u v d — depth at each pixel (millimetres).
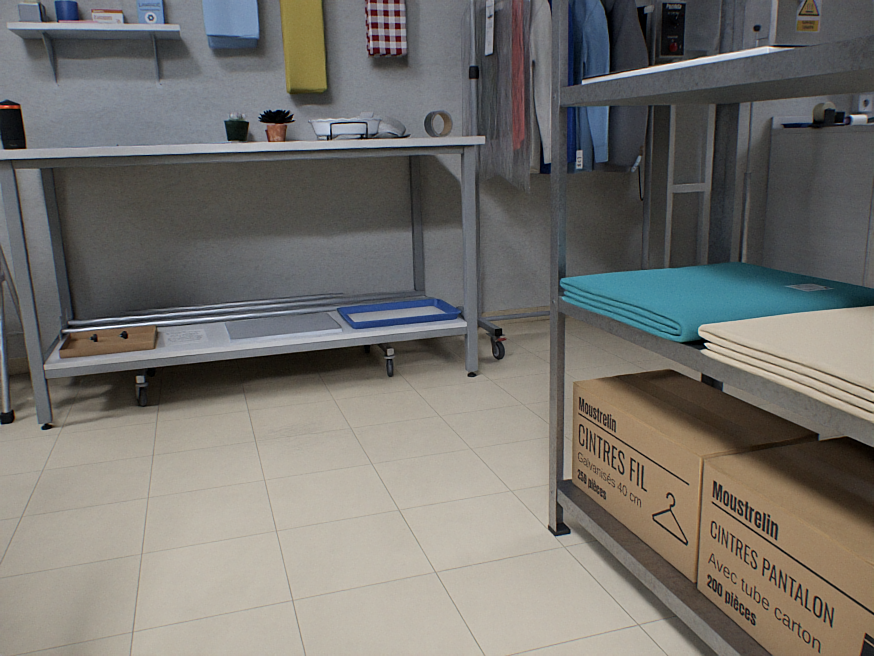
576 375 2924
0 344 2619
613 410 1532
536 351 3273
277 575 1619
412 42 3364
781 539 1099
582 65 3042
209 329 2895
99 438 2429
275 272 3400
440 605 1496
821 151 3696
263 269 3382
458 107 3488
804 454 1267
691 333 1189
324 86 3140
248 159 2530
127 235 3186
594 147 3138
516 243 3716
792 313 1197
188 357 2609
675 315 1204
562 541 1720
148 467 2194
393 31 3190
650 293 1373
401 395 2754
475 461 2165
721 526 1233
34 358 2460
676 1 3372
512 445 2271
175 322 2957
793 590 1085
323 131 2680
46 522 1884
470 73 3105
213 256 3307
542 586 1549
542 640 1382
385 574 1610
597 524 1548
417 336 2841
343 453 2251
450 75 3445
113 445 2367
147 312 3177
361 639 1401
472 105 3136
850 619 987
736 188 4023
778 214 4008
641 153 3164
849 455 1258
